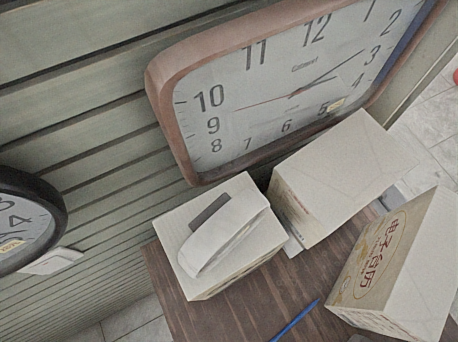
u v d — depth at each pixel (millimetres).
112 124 322
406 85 511
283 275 630
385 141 449
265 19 242
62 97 263
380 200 1128
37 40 212
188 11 250
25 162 308
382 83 472
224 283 454
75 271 669
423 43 450
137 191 483
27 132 277
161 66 232
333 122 515
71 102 272
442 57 481
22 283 580
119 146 360
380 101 584
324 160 437
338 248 652
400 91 529
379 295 392
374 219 679
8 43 205
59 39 219
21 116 259
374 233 570
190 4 246
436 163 1801
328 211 405
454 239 393
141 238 693
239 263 383
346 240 659
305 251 650
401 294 366
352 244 656
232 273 378
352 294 488
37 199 285
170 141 314
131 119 330
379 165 433
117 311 1480
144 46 259
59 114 277
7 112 249
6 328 792
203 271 354
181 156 349
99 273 771
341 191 417
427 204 420
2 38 201
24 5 192
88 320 1296
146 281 1168
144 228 646
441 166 1794
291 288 620
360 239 638
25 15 196
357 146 446
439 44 428
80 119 298
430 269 377
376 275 441
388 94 558
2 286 547
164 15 243
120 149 366
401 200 1130
